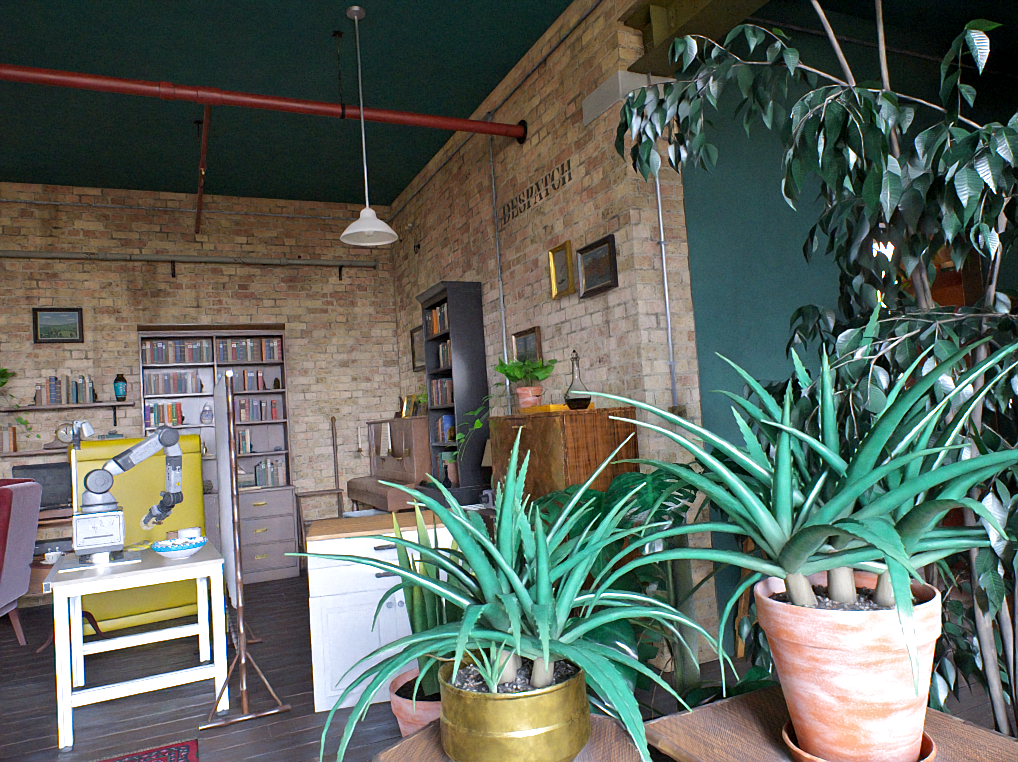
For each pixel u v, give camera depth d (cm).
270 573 632.7
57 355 612.2
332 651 329.7
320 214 713.8
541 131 437.9
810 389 123.2
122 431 628.3
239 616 323.1
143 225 647.4
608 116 370.8
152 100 480.4
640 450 357.5
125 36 403.1
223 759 285.3
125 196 643.0
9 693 381.6
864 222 168.8
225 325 640.6
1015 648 132.0
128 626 499.5
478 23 414.6
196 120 514.1
